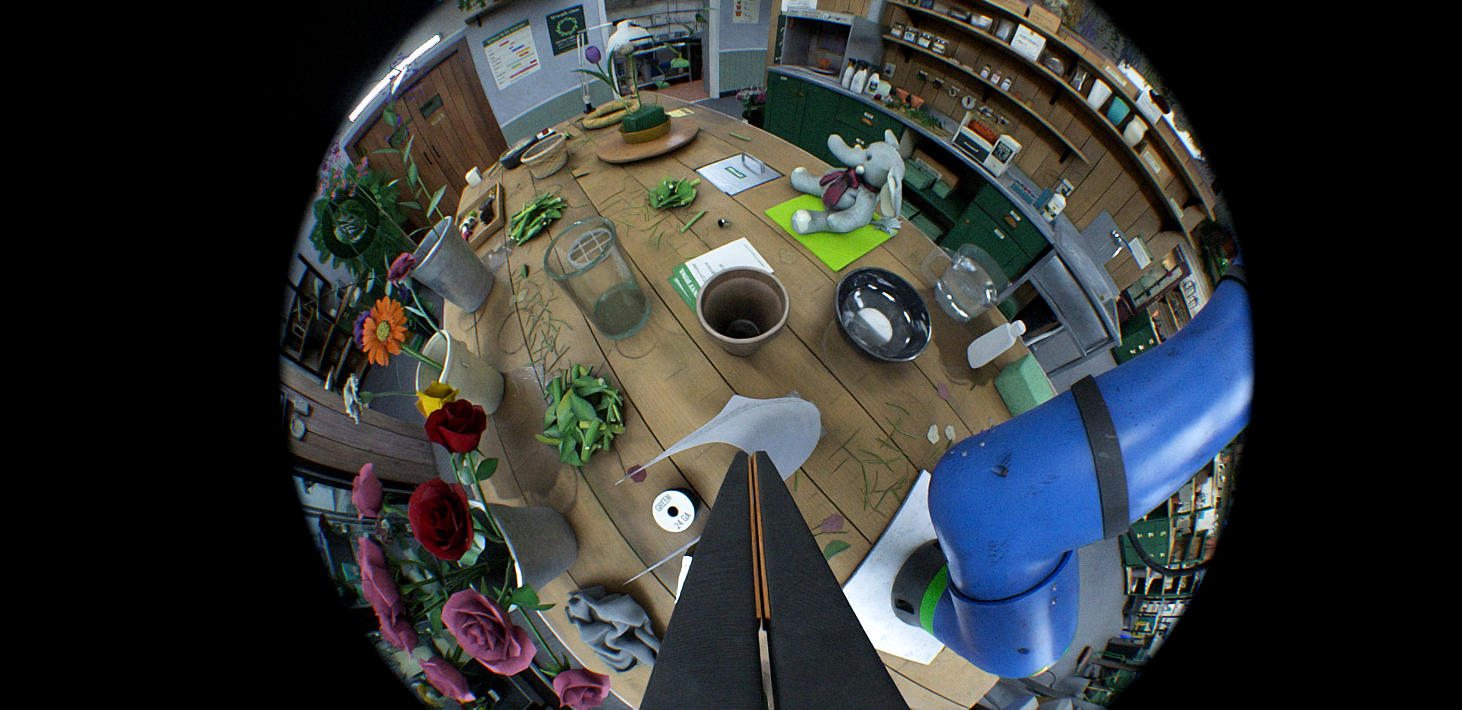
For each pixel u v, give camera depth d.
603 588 0.256
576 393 0.343
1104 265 0.796
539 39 0.714
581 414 0.322
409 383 1.020
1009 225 0.991
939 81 0.964
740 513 0.081
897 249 0.526
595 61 0.299
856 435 0.376
